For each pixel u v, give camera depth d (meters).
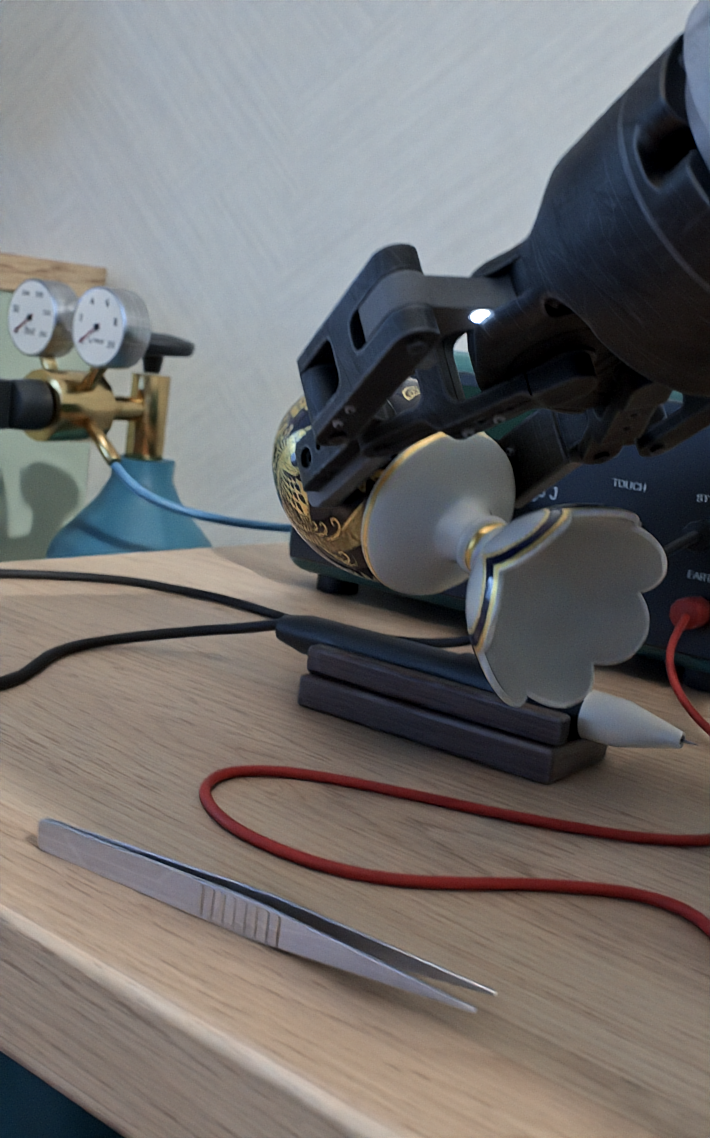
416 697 0.441
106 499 0.924
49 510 1.150
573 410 0.375
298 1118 0.237
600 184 0.294
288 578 0.697
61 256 1.182
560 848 0.362
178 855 0.327
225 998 0.261
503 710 0.422
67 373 0.863
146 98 1.103
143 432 0.924
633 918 0.322
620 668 0.584
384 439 0.360
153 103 1.098
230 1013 0.256
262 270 1.034
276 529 0.879
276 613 0.594
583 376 0.333
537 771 0.414
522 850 0.357
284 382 1.027
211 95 1.056
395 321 0.309
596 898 0.332
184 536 0.924
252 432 1.051
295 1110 0.237
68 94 1.163
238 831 0.341
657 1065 0.256
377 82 0.954
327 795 0.381
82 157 1.157
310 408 0.352
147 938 0.282
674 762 0.454
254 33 1.024
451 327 0.324
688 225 0.277
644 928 0.317
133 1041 0.264
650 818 0.395
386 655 0.461
